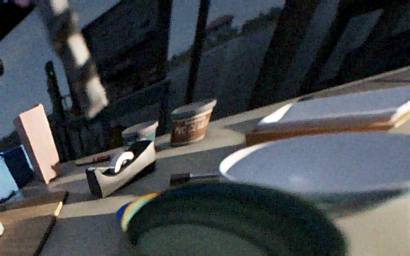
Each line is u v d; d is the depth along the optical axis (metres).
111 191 0.331
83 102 0.125
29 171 0.667
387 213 0.139
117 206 0.294
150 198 0.159
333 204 0.114
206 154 0.323
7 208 0.464
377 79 0.273
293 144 0.169
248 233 0.137
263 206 0.119
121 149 0.546
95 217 0.292
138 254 0.111
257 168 0.189
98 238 0.246
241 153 0.184
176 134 0.386
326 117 0.196
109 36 2.038
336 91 0.292
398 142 0.126
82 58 0.108
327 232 0.083
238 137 0.329
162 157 0.385
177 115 0.360
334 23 1.559
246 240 0.143
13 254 0.274
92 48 2.159
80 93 0.121
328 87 1.638
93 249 0.232
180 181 0.267
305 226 0.096
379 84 0.259
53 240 0.284
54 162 0.524
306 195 0.117
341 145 0.150
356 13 1.419
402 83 0.241
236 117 0.409
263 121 0.245
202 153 0.332
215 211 0.152
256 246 0.136
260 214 0.123
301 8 0.675
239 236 0.147
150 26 1.882
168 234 0.183
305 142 0.164
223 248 0.151
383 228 0.133
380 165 0.134
